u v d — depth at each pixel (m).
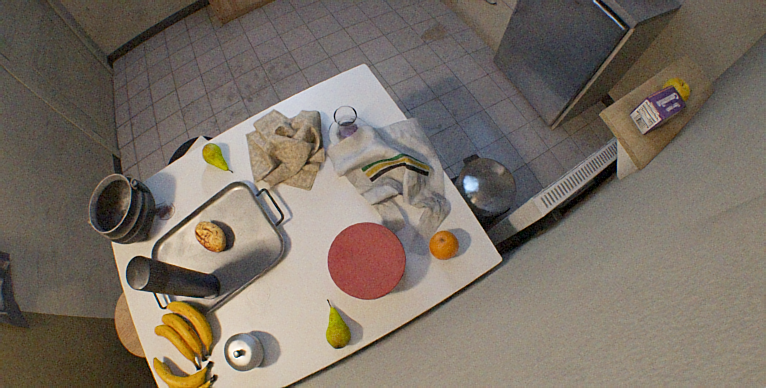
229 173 0.865
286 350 0.714
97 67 1.735
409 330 0.666
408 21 2.037
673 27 1.093
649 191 0.345
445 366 0.265
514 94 1.835
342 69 1.891
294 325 0.734
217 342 0.715
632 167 0.655
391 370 0.370
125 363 0.978
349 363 0.650
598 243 0.319
